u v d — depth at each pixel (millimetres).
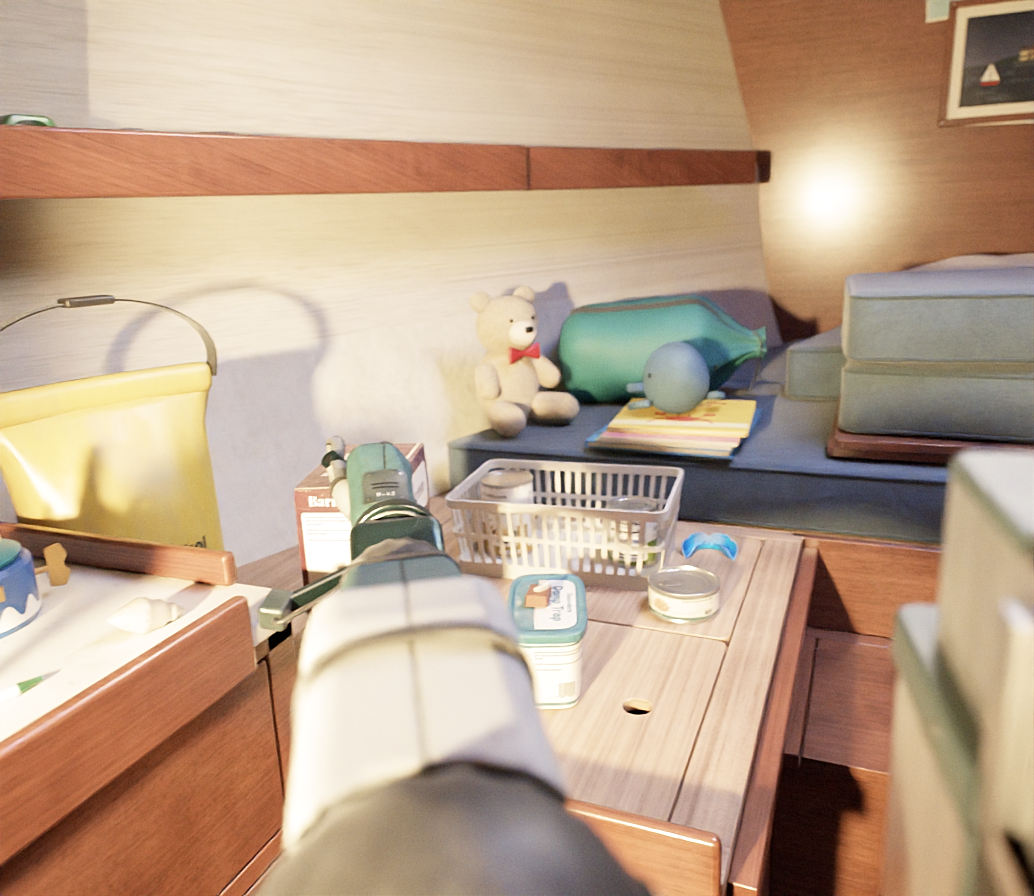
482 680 246
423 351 1559
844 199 2266
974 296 1143
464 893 159
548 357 1784
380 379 1484
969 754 189
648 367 1396
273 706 709
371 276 1482
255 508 1281
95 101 1152
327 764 214
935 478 1177
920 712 224
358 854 170
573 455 1375
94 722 525
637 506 1157
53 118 1113
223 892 668
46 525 857
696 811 699
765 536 1258
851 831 996
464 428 1599
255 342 1321
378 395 1476
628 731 807
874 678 1138
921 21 2099
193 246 1248
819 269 2334
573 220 1841
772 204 2337
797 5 2191
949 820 204
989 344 1153
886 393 1227
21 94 1089
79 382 888
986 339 1152
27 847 504
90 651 629
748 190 2304
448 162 1368
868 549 1217
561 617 847
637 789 727
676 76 2106
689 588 1019
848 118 2213
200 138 1066
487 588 302
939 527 1187
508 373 1488
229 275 1291
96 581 753
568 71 1843
